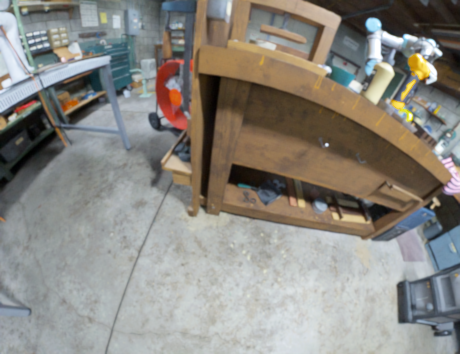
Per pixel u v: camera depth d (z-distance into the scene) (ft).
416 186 1.591
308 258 2.812
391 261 2.840
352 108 0.972
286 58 1.022
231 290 2.272
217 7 0.658
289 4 0.722
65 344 0.971
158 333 1.615
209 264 2.521
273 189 3.166
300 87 0.981
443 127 3.309
